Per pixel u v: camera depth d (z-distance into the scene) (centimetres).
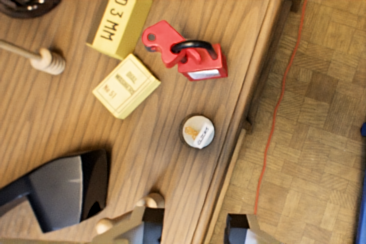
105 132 35.5
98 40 32.2
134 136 35.3
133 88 33.9
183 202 34.9
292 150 102.0
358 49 101.6
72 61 35.9
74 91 35.8
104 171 33.7
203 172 34.8
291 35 102.8
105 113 35.5
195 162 34.9
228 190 102.8
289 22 102.9
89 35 32.3
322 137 101.6
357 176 100.8
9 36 36.3
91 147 35.5
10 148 36.0
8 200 30.5
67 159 30.1
